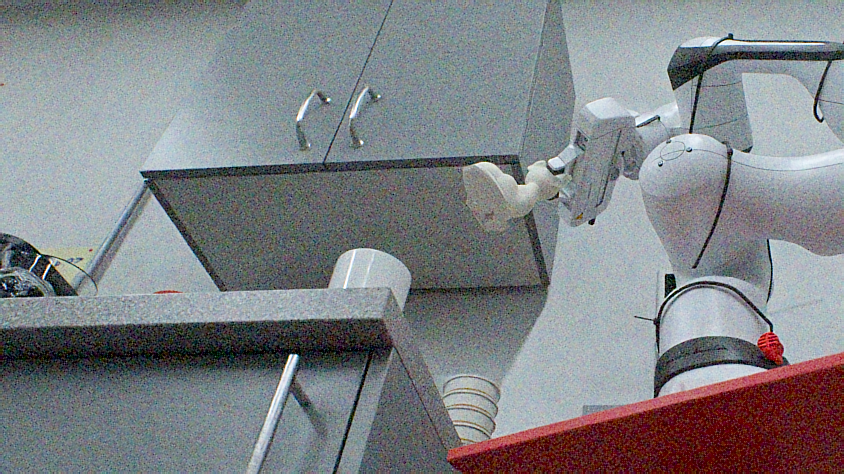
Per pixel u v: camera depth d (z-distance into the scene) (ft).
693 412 1.988
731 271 2.998
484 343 5.076
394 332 2.538
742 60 3.608
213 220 4.942
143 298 2.591
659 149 2.875
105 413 2.476
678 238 2.911
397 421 2.543
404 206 4.777
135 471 2.330
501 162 4.496
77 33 8.133
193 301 2.561
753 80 6.558
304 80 5.120
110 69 7.640
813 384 1.877
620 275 5.334
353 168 4.583
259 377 2.507
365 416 2.374
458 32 5.310
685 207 2.805
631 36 7.146
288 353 2.558
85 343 2.600
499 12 5.421
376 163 4.547
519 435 2.153
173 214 4.920
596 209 4.030
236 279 5.338
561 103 5.841
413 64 5.118
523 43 5.152
